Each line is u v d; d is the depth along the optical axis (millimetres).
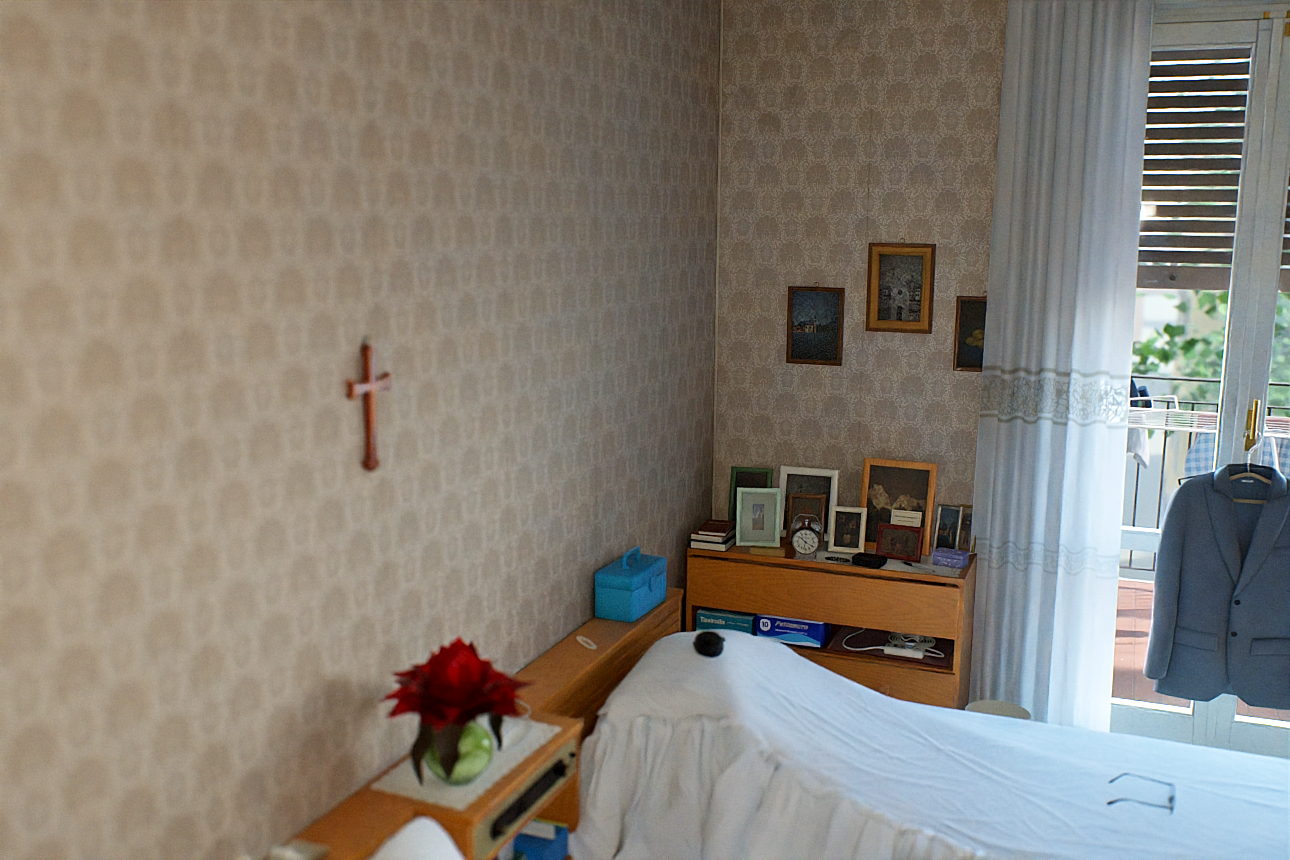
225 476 2038
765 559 4036
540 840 2750
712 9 4102
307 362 2220
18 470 1652
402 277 2487
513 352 2959
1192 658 3912
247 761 2144
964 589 3810
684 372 4108
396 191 2444
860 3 4005
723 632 3245
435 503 2673
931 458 4168
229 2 1963
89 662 1793
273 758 2211
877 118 4046
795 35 4101
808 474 4258
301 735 2284
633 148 3558
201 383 1969
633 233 3605
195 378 1955
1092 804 2799
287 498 2195
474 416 2805
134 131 1798
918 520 4057
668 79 3776
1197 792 2862
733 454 4435
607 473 3556
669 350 3959
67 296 1707
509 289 2917
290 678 2241
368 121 2338
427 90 2522
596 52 3273
